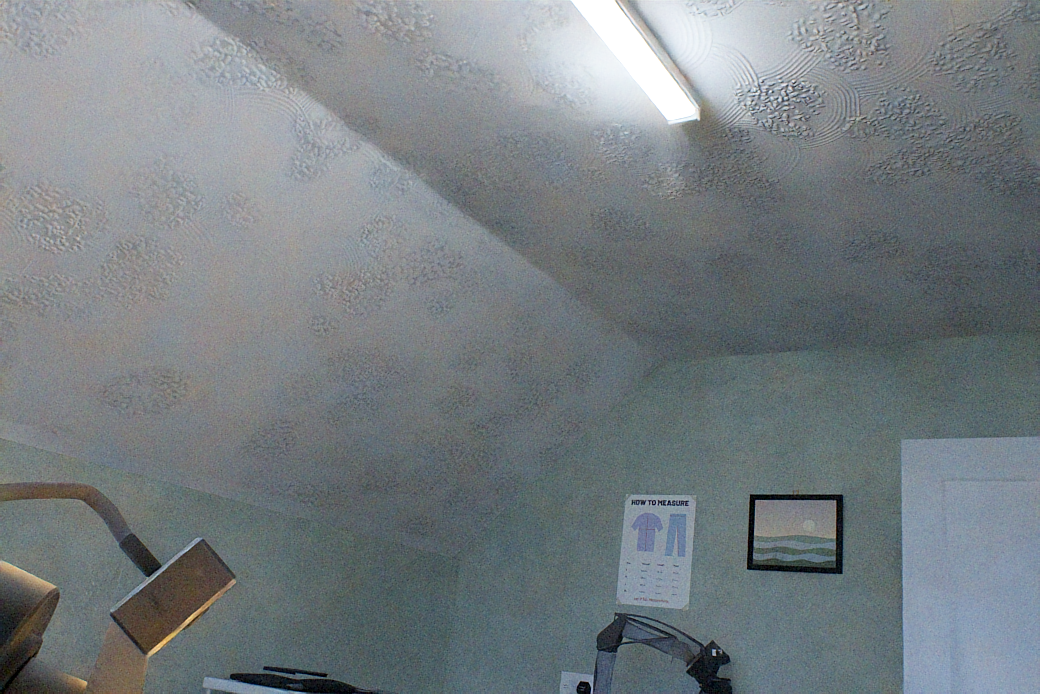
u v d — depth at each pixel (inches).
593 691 124.85
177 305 97.88
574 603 144.18
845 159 88.42
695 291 121.78
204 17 79.35
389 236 105.37
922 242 102.02
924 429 124.28
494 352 128.08
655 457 144.82
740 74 78.17
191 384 105.93
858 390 130.87
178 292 96.85
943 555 113.35
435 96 86.52
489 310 121.79
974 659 108.08
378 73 84.17
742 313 126.96
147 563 14.21
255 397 112.16
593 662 139.23
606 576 142.71
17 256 85.79
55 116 79.05
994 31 69.76
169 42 79.43
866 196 94.32
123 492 107.71
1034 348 120.14
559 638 143.61
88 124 80.80
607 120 86.89
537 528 152.34
